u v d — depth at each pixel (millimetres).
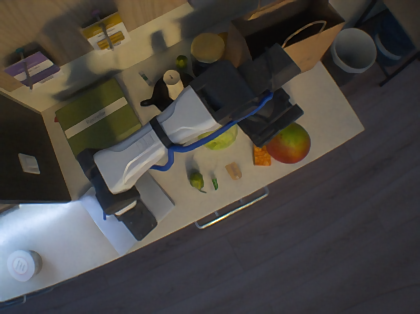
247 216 1641
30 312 1647
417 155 1564
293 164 888
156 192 915
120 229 901
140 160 475
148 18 833
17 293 895
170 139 466
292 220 1597
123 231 898
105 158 493
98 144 910
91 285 1655
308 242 1548
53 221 948
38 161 871
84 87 1049
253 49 969
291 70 491
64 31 733
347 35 1599
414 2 1356
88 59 912
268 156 893
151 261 1649
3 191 646
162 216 893
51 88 963
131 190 548
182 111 466
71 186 972
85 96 962
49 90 968
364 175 1595
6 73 774
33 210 968
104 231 906
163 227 894
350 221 1537
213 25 1057
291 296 1475
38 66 741
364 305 1407
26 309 1656
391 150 1602
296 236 1569
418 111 1631
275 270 1534
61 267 903
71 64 896
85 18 725
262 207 1642
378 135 1641
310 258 1520
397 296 1403
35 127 962
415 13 1339
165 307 1564
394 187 1541
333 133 894
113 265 1672
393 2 1374
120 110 931
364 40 1558
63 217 947
